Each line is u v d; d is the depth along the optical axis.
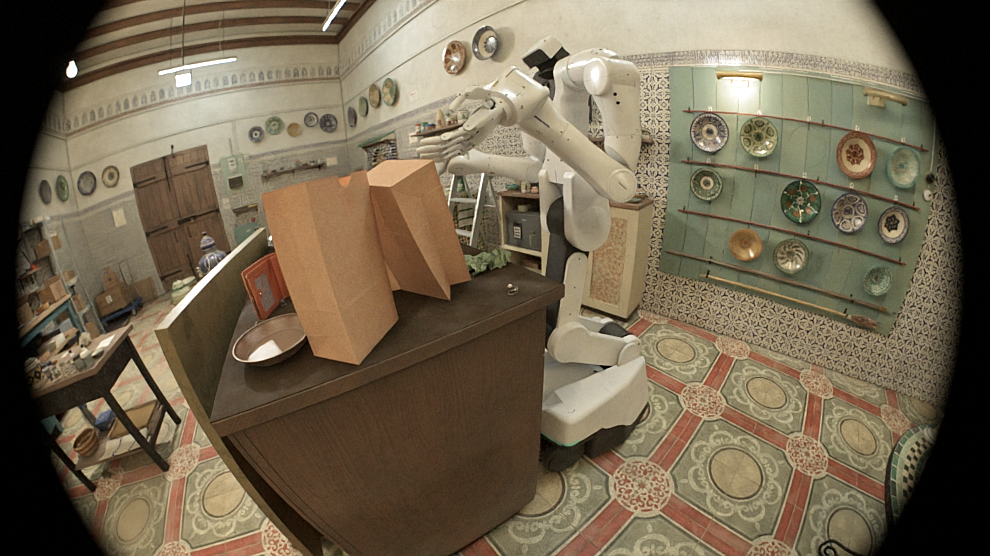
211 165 3.600
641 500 0.888
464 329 0.456
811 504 0.581
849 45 0.574
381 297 0.433
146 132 2.558
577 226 0.835
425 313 0.502
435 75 2.964
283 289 0.592
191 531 0.628
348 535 0.459
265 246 1.092
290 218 0.304
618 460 1.082
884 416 0.690
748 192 1.370
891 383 0.791
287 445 0.343
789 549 0.480
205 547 0.593
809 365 1.265
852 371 1.035
